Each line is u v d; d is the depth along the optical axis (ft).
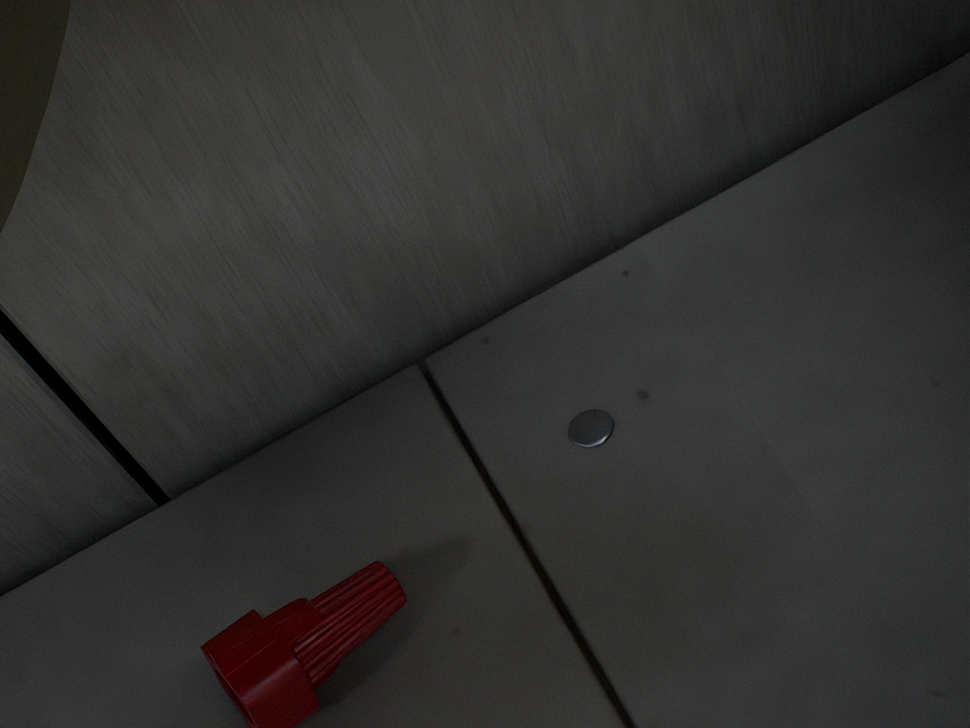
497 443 0.737
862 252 0.712
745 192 0.771
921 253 0.696
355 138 0.691
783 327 0.704
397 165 0.712
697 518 0.658
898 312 0.681
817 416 0.664
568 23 0.683
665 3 0.694
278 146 0.678
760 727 0.585
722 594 0.629
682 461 0.681
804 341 0.694
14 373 0.728
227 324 0.754
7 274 0.680
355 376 0.819
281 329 0.770
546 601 0.666
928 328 0.668
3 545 0.823
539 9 0.671
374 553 0.727
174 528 0.799
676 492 0.672
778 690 0.591
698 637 0.621
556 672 0.641
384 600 0.667
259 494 0.787
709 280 0.743
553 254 0.799
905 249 0.702
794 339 0.697
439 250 0.767
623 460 0.696
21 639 0.797
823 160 0.761
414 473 0.749
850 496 0.632
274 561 0.753
